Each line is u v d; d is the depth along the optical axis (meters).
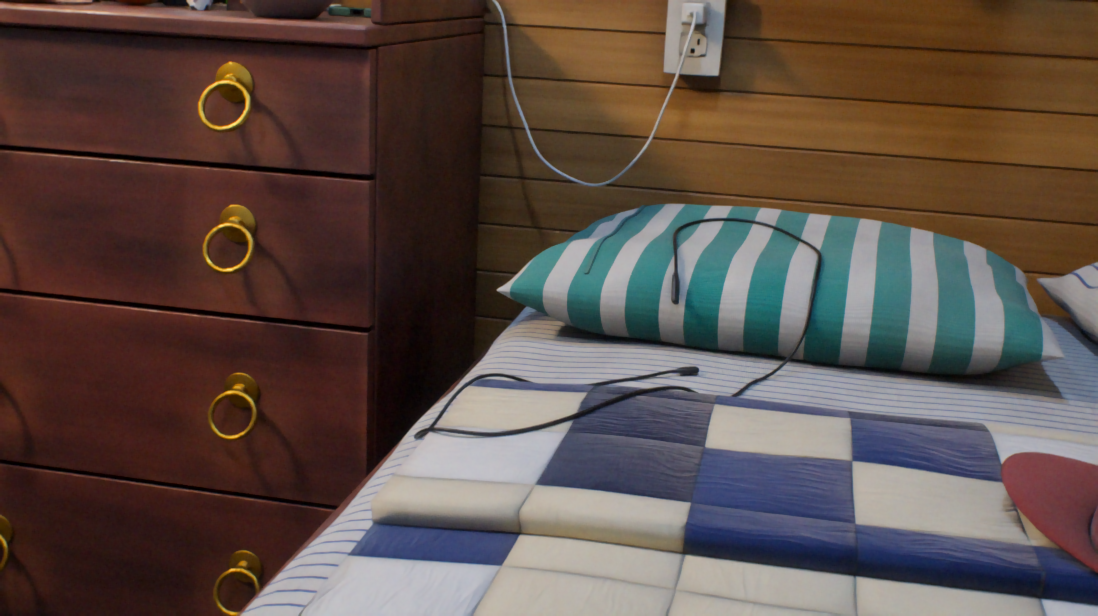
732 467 0.866
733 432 0.931
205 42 1.249
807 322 1.175
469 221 1.645
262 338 1.328
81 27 1.261
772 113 1.572
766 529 0.770
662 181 1.625
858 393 1.134
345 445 1.342
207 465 1.386
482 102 1.648
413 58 1.342
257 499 1.387
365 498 0.891
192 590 1.438
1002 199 1.541
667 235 1.324
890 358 1.174
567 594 0.710
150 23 1.244
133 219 1.322
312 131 1.251
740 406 0.990
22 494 1.452
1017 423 1.075
